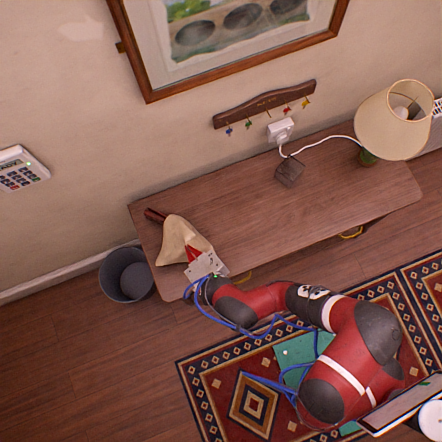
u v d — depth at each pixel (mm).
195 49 1010
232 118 1377
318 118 1705
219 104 1300
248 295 1219
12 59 830
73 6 773
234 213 1667
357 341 853
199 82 1117
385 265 2417
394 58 1474
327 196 1685
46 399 2235
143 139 1316
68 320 2338
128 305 2359
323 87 1467
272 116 1523
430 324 2330
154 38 922
